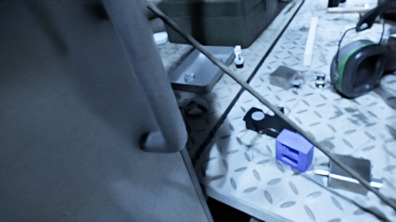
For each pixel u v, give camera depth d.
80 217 0.201
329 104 0.474
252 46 0.735
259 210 0.353
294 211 0.330
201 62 0.716
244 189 0.372
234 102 0.564
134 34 0.140
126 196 0.243
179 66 0.670
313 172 0.369
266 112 0.495
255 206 0.355
